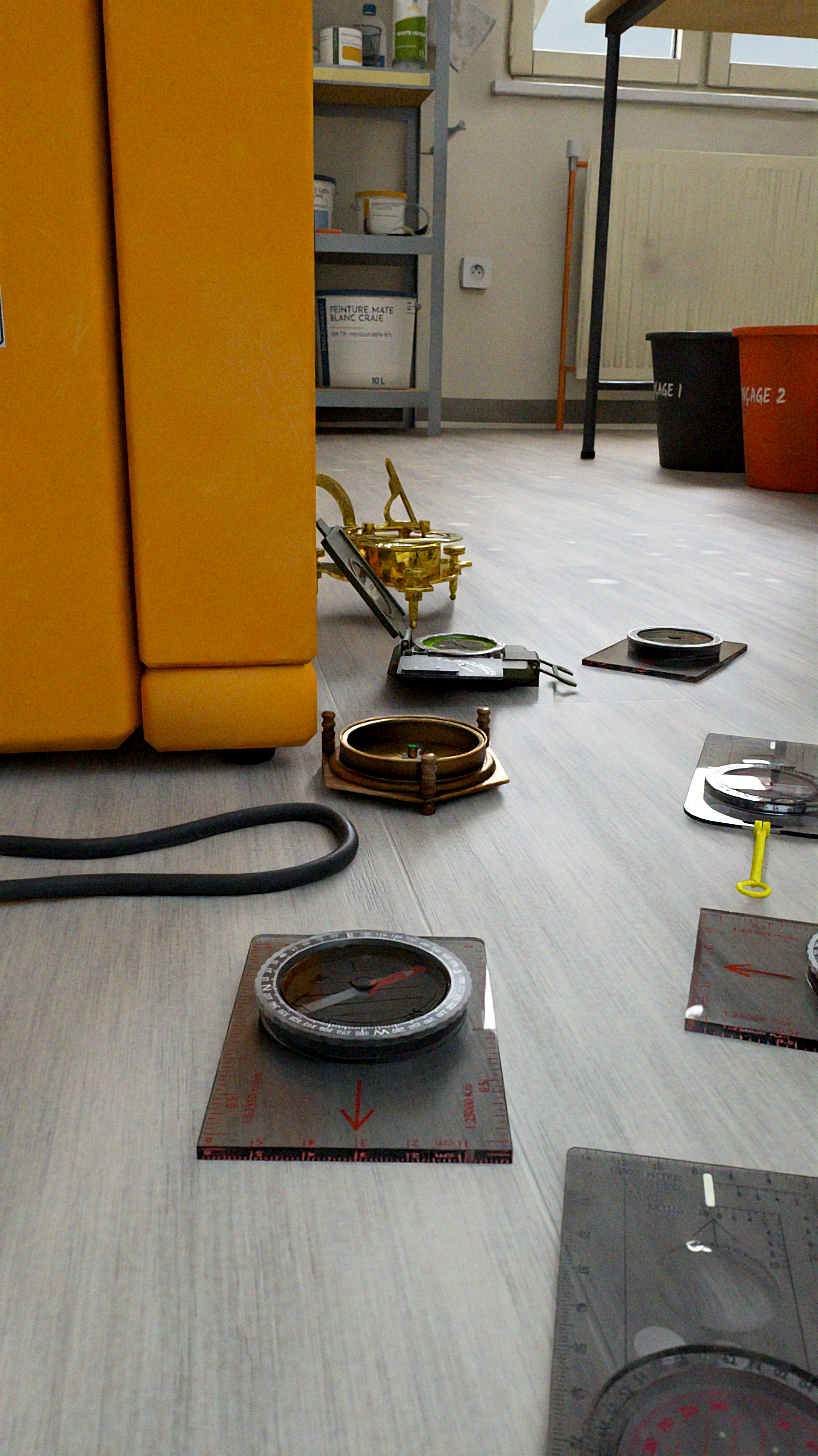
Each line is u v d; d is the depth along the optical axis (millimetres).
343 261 3142
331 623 810
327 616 832
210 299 444
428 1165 263
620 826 460
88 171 427
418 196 3105
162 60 417
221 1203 250
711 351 1968
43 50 410
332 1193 254
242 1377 208
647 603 898
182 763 523
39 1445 194
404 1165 263
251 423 461
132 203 429
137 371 447
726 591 952
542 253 3260
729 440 2023
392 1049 294
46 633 472
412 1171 261
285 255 444
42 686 478
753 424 1749
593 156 3103
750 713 614
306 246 445
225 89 423
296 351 455
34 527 458
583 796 491
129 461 460
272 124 430
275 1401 203
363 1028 295
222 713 495
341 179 3112
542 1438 197
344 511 857
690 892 403
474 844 440
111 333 449
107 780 501
